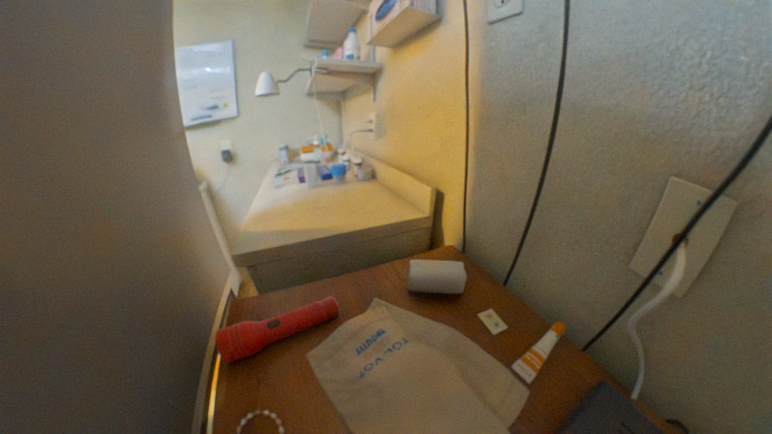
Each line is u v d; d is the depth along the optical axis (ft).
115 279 0.420
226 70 2.832
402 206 1.819
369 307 0.967
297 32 3.097
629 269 0.553
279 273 1.305
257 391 0.569
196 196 1.136
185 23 2.073
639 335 0.500
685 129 0.313
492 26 0.844
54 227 0.212
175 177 0.898
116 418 0.230
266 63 3.136
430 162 1.694
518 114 0.899
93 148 0.349
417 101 1.665
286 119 3.793
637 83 0.406
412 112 1.773
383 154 2.551
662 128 0.379
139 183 0.603
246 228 1.414
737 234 0.210
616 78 0.464
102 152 0.391
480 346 0.784
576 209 0.741
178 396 0.530
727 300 0.226
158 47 0.604
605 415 0.349
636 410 0.321
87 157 0.327
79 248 0.292
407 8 1.030
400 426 0.495
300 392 0.597
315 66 1.887
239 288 4.526
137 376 0.381
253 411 0.502
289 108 3.724
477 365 0.677
